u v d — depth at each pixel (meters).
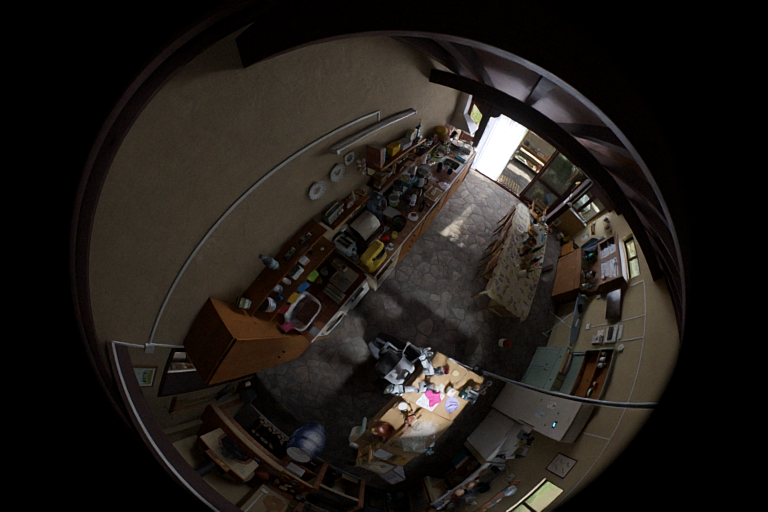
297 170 1.090
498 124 2.798
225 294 1.090
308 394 2.235
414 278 3.092
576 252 2.586
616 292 1.200
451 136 2.508
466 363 2.493
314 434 1.601
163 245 0.471
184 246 0.613
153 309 0.458
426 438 1.384
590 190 2.136
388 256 2.253
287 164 0.983
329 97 0.821
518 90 0.984
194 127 0.334
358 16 0.103
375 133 1.472
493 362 2.467
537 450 0.728
